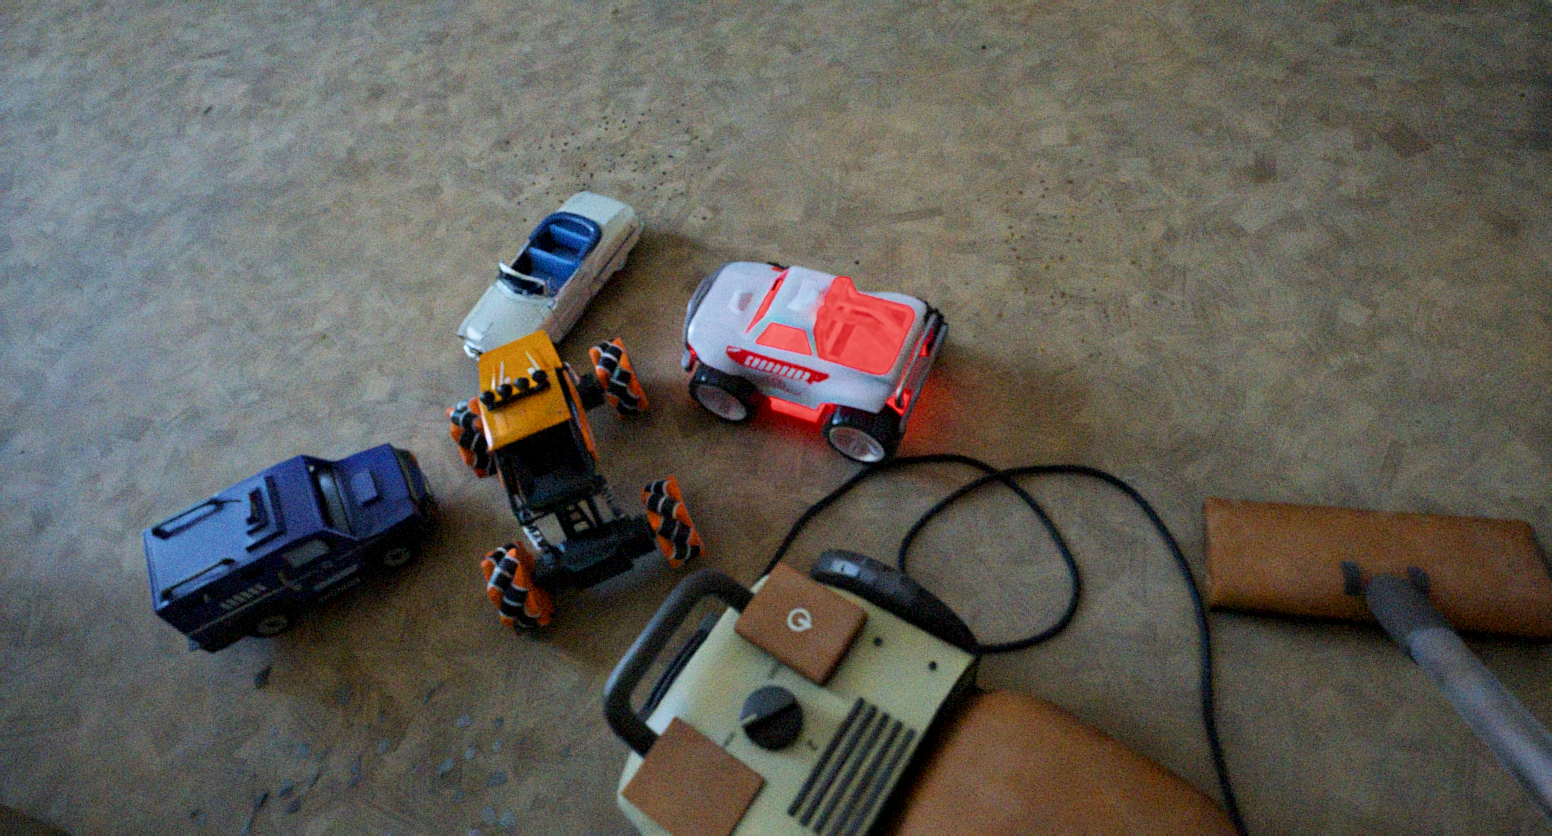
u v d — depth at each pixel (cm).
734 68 131.6
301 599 91.0
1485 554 77.4
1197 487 88.0
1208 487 87.8
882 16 132.9
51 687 94.7
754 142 122.7
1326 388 91.5
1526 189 100.5
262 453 107.0
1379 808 71.7
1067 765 57.3
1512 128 105.3
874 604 73.8
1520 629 74.2
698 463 97.6
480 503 98.9
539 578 86.2
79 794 88.1
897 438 89.7
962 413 96.1
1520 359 90.0
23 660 96.9
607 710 61.8
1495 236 97.9
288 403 110.5
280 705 89.9
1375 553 78.2
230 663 93.2
